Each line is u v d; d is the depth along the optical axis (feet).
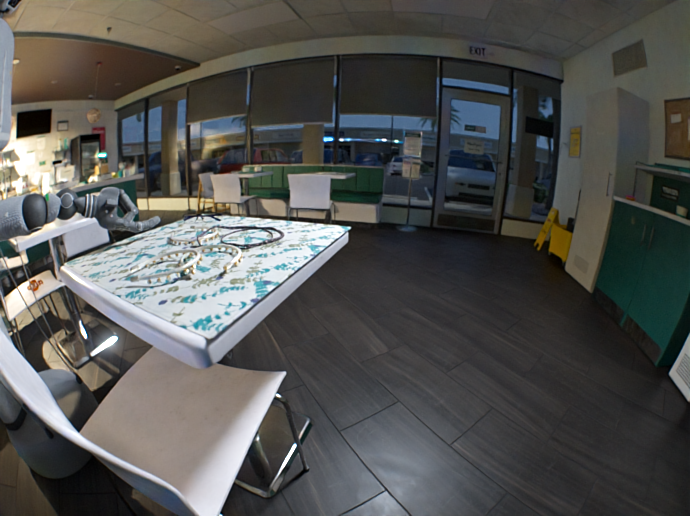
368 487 2.334
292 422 2.078
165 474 1.103
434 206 13.401
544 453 2.426
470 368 4.220
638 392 2.821
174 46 9.704
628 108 4.702
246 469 2.331
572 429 2.652
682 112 2.940
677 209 3.547
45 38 3.277
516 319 5.626
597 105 5.869
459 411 3.363
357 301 6.389
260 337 4.887
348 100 12.470
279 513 1.942
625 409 2.613
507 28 7.984
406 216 13.877
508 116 11.142
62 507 0.835
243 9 7.712
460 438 2.919
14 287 4.662
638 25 3.294
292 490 2.237
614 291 5.342
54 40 3.826
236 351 4.431
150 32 7.449
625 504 1.169
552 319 5.529
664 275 3.447
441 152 12.492
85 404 2.097
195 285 1.342
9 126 1.097
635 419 2.337
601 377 3.472
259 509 1.946
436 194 13.205
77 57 6.176
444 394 3.701
